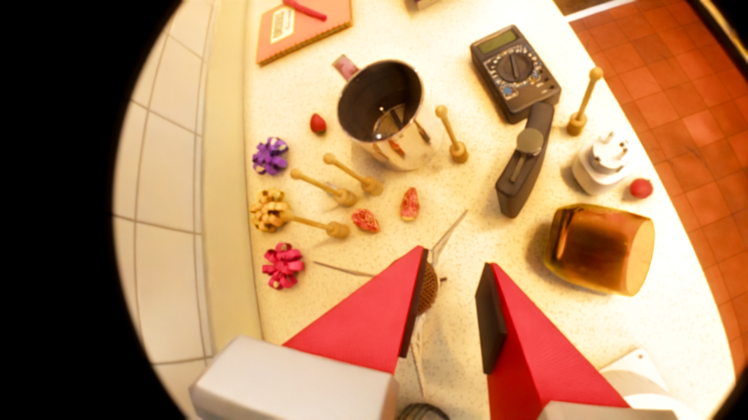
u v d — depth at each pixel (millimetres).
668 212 299
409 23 444
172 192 323
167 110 341
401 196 376
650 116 1196
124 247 240
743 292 955
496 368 64
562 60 369
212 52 443
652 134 1177
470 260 337
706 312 268
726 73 1151
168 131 337
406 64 312
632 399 207
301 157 429
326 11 482
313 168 419
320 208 400
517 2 408
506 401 53
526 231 330
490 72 359
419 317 266
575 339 293
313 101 450
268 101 477
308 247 390
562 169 337
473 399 301
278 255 364
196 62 412
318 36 477
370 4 476
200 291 320
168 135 336
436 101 397
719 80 1153
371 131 397
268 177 436
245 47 536
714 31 1205
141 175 284
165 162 323
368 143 299
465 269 336
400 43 437
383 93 373
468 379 307
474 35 410
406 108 390
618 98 1246
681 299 277
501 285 77
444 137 382
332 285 369
